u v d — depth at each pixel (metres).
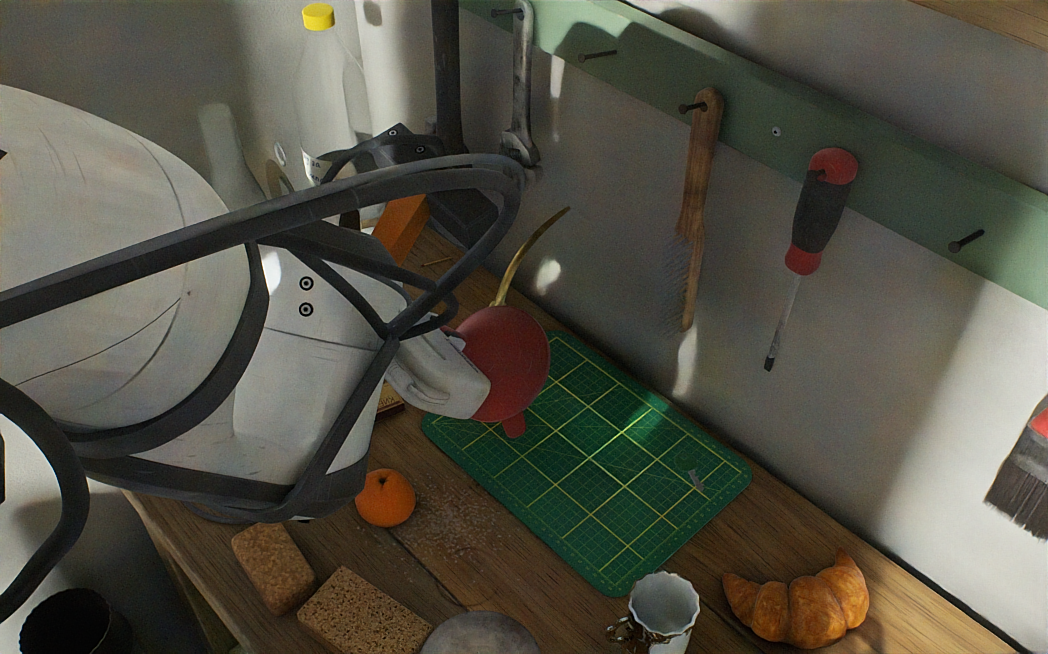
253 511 0.532
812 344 0.890
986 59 0.638
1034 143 0.642
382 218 0.724
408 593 0.915
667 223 0.959
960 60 0.652
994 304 0.725
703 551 0.942
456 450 1.030
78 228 0.286
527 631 0.742
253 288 0.403
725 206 0.886
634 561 0.931
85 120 0.318
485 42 1.035
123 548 1.411
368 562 0.939
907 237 0.711
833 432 0.928
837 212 0.721
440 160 0.318
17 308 0.234
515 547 0.949
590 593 0.912
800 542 0.947
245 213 0.267
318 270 0.482
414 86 1.185
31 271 0.272
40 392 0.306
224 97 1.135
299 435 0.556
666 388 1.101
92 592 1.332
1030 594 0.842
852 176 0.704
